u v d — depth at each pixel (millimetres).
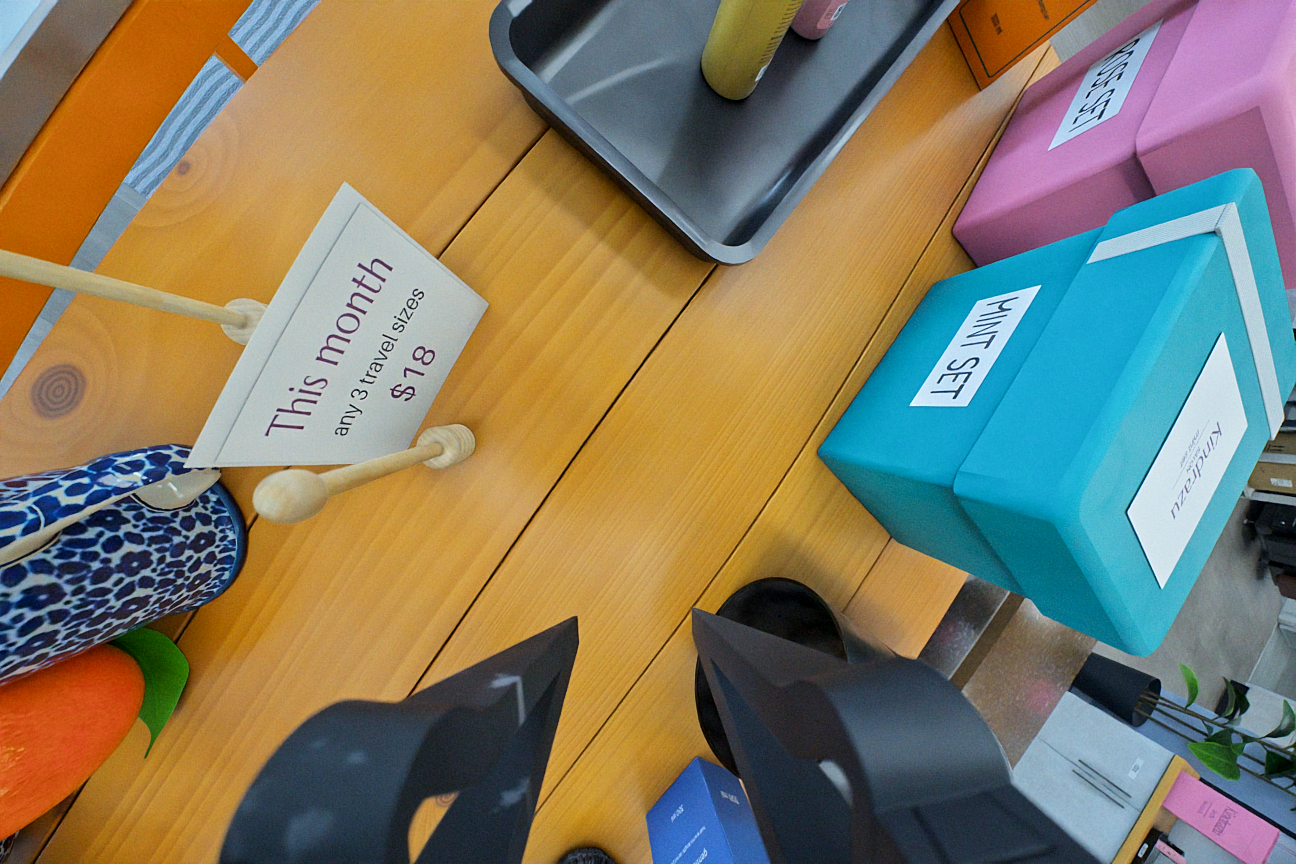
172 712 138
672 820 199
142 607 109
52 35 104
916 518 179
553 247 165
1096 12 1273
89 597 94
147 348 127
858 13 185
